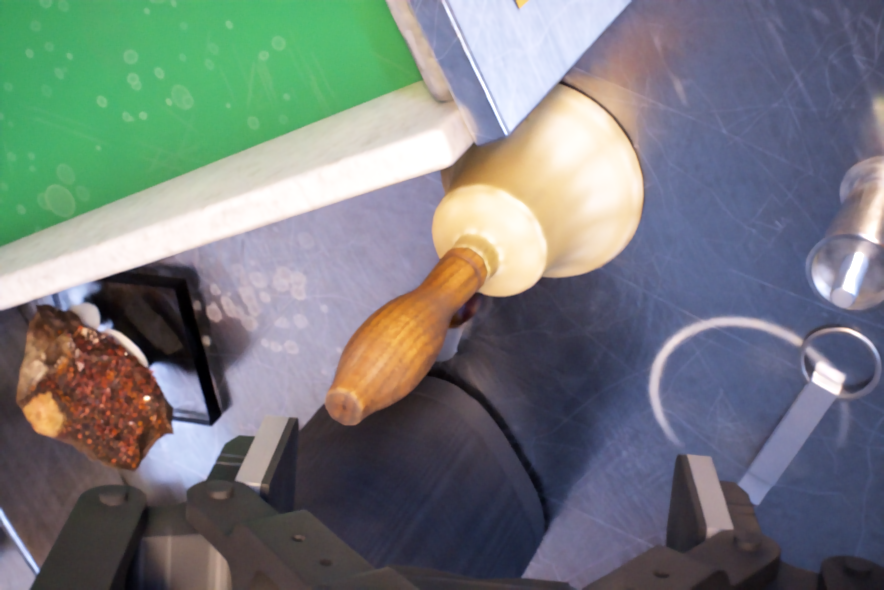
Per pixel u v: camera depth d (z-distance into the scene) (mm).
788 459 540
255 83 480
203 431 694
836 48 464
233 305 642
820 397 524
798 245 505
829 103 474
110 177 520
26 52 507
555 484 611
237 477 265
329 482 551
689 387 556
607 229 521
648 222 527
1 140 530
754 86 483
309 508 538
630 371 564
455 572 554
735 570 241
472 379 602
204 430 693
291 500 298
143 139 507
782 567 254
